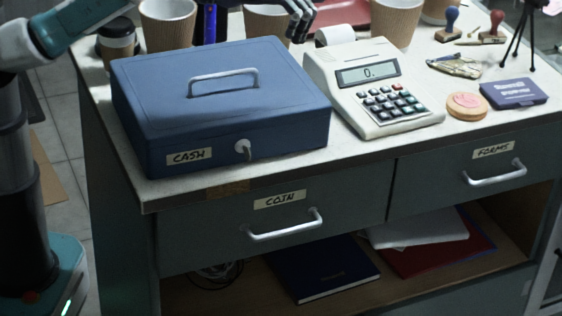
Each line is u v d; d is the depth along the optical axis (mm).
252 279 1756
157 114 1316
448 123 1493
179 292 1713
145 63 1432
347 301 1723
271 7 1624
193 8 1552
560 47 1727
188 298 1702
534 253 1850
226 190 1335
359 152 1410
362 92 1495
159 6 1578
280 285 1747
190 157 1315
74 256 2165
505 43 1742
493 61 1678
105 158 1562
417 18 1630
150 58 1444
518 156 1594
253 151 1358
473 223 1925
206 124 1303
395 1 1682
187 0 1565
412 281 1779
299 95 1382
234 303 1699
